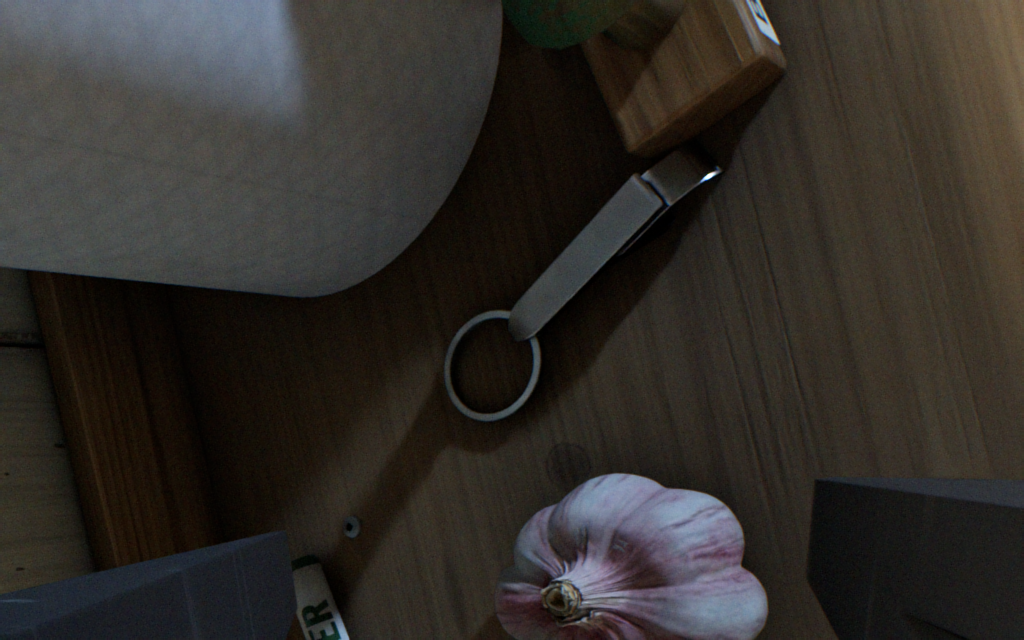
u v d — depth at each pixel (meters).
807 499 0.209
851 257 0.195
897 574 0.069
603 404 0.241
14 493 0.327
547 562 0.226
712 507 0.206
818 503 0.081
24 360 0.339
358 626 0.319
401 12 0.218
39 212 0.202
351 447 0.308
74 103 0.180
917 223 0.186
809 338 0.203
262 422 0.338
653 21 0.192
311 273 0.276
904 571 0.067
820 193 0.197
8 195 0.193
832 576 0.080
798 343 0.205
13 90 0.172
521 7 0.177
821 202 0.197
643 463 0.235
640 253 0.227
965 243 0.181
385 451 0.297
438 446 0.282
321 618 0.315
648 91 0.201
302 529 0.332
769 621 0.219
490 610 0.277
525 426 0.258
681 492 0.210
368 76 0.219
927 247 0.185
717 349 0.218
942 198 0.182
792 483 0.210
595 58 0.209
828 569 0.080
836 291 0.198
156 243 0.231
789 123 0.199
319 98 0.214
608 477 0.222
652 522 0.206
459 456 0.277
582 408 0.245
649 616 0.209
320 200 0.239
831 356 0.201
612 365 0.237
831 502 0.079
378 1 0.212
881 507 0.070
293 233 0.248
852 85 0.190
